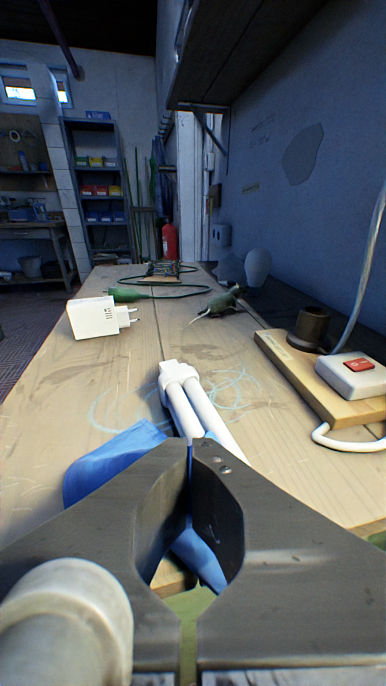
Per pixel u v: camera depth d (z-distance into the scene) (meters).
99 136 2.949
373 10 0.360
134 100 2.856
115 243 3.588
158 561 0.069
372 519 0.164
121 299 0.508
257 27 0.494
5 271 3.457
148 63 2.729
